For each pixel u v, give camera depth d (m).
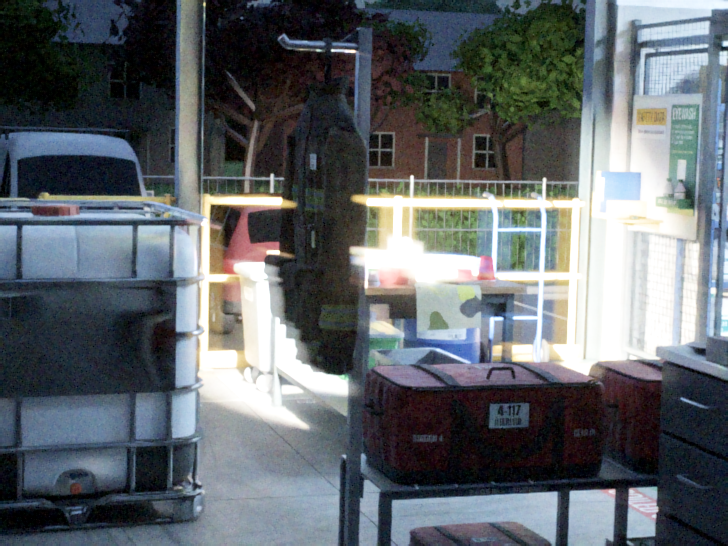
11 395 5.394
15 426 5.444
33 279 5.384
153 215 6.589
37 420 5.470
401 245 7.966
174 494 5.649
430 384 4.508
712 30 8.691
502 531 4.844
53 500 5.587
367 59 4.496
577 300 9.949
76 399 5.511
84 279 5.446
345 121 4.277
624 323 9.844
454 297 6.436
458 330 8.973
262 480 6.390
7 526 5.572
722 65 9.536
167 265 5.577
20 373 5.395
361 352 4.589
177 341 5.626
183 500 5.658
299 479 6.425
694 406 4.330
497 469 4.537
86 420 5.533
